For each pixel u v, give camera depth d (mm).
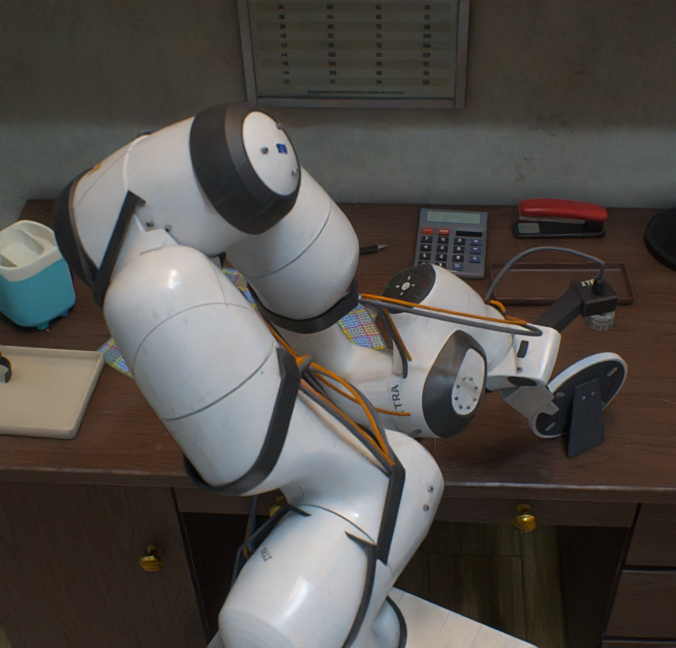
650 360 1459
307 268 931
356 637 824
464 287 1108
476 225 1675
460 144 1670
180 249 779
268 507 1410
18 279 1468
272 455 784
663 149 1647
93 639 1690
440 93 1602
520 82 1586
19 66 1630
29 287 1483
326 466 823
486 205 1741
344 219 961
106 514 1449
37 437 1395
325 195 947
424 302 1067
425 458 909
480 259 1612
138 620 1637
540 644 1974
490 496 1324
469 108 1624
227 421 774
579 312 1173
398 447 897
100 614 1634
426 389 1057
